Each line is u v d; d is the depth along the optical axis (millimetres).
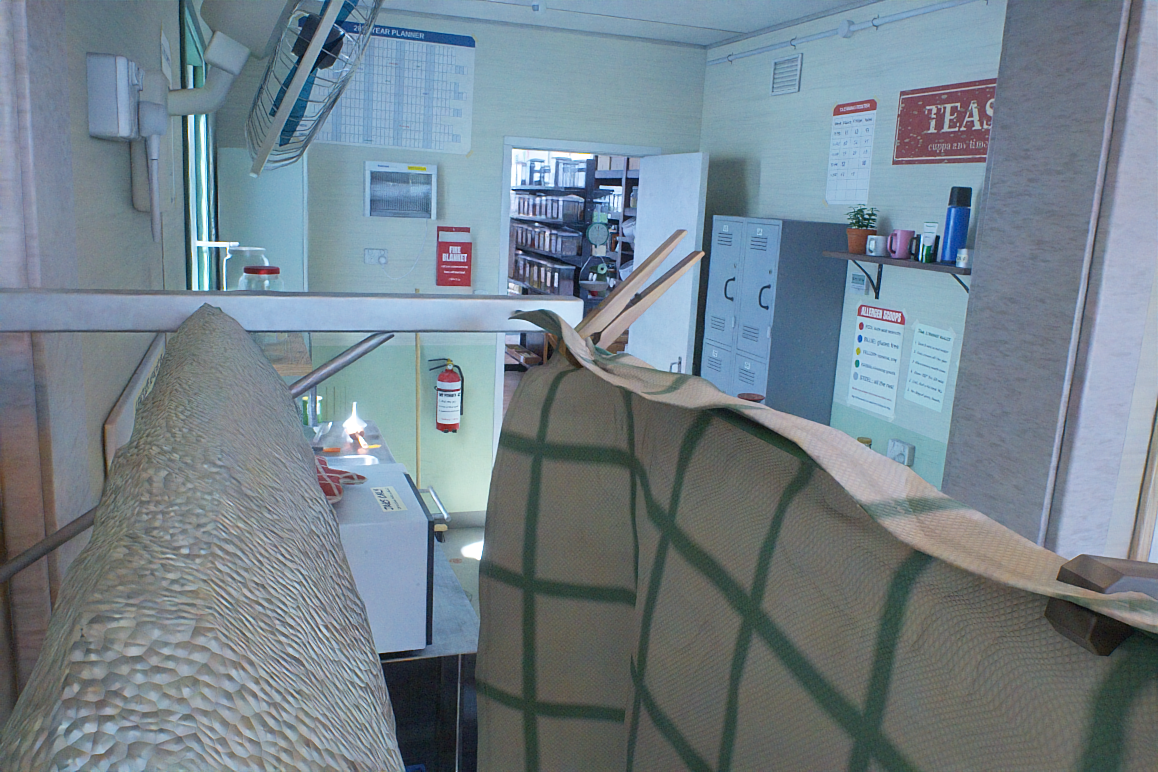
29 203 515
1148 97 743
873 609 220
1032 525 837
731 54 4756
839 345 3931
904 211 3520
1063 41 792
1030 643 171
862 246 3574
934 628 198
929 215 3390
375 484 2036
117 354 1035
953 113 3246
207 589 128
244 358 328
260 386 297
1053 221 808
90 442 852
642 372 339
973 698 185
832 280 3851
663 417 348
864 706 223
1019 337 847
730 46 4764
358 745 132
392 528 1817
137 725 94
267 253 4009
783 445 259
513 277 9301
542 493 423
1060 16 794
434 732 2232
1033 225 829
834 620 237
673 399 302
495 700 452
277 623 139
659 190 4803
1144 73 737
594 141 4912
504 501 441
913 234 3334
